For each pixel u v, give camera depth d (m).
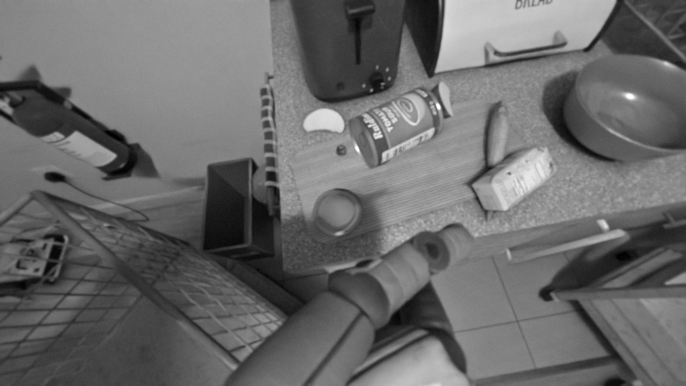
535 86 0.427
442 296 1.119
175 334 0.649
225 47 0.664
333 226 0.332
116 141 0.834
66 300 1.206
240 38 0.649
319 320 0.067
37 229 1.369
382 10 0.313
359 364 0.063
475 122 0.398
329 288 0.083
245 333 0.640
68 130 0.692
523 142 0.384
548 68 0.441
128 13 0.561
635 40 0.462
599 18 0.404
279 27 0.532
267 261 1.227
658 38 0.461
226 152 1.067
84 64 0.646
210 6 0.574
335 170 0.377
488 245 0.588
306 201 0.360
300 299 1.060
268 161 0.503
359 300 0.075
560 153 0.372
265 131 0.534
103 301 1.194
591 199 0.341
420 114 0.324
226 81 0.757
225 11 0.588
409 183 0.362
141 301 0.687
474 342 1.041
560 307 1.075
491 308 1.089
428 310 0.087
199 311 0.668
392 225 0.342
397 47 0.371
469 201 0.350
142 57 0.653
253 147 1.065
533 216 0.336
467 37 0.399
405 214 0.343
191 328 0.304
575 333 1.034
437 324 0.080
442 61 0.424
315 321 0.067
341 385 0.058
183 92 0.768
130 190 1.214
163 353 0.633
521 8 0.381
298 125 0.422
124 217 1.369
